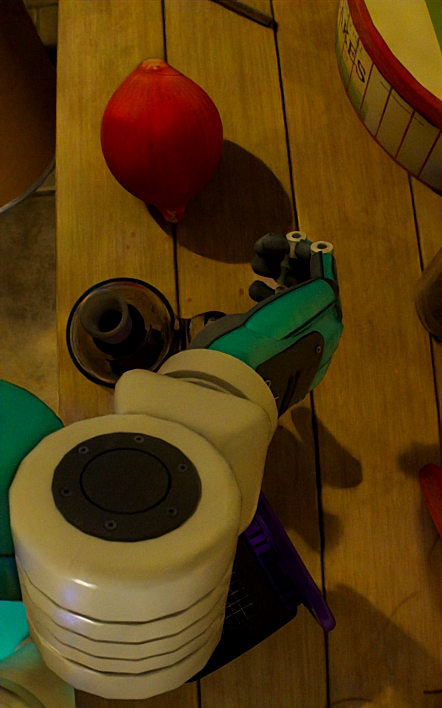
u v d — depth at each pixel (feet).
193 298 1.453
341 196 1.463
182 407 0.690
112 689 0.622
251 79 1.517
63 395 1.443
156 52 1.544
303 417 1.403
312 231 1.456
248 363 0.804
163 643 0.586
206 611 0.595
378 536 1.358
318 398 1.406
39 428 0.659
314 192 1.468
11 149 4.075
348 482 1.378
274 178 1.478
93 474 0.594
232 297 1.447
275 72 1.516
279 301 0.851
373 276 1.433
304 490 1.382
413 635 1.324
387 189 1.458
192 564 0.544
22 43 3.638
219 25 1.544
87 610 0.551
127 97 1.281
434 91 1.192
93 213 1.495
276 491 1.385
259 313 0.836
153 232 1.479
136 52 1.547
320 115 1.493
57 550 0.540
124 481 0.589
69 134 1.527
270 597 1.144
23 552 0.563
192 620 0.588
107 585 0.528
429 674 1.310
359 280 1.434
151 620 0.564
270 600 1.143
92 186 1.504
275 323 0.834
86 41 1.561
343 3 1.341
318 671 1.328
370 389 1.401
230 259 1.459
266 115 1.501
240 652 1.133
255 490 0.747
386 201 1.455
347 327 1.422
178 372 0.769
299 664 1.332
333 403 1.402
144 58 1.543
